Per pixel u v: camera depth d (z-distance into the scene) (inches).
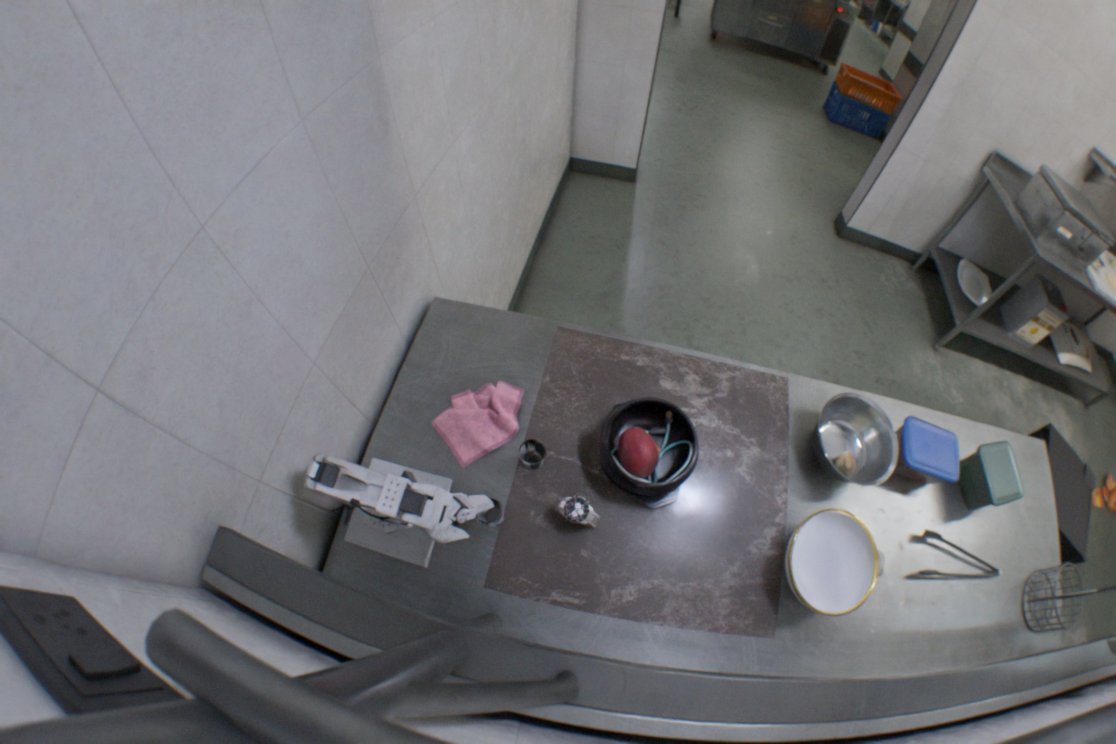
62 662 3.66
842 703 13.89
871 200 79.29
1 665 2.54
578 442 32.27
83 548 8.67
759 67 139.55
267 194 16.52
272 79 14.00
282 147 16.40
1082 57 31.61
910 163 68.21
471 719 13.53
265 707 3.18
